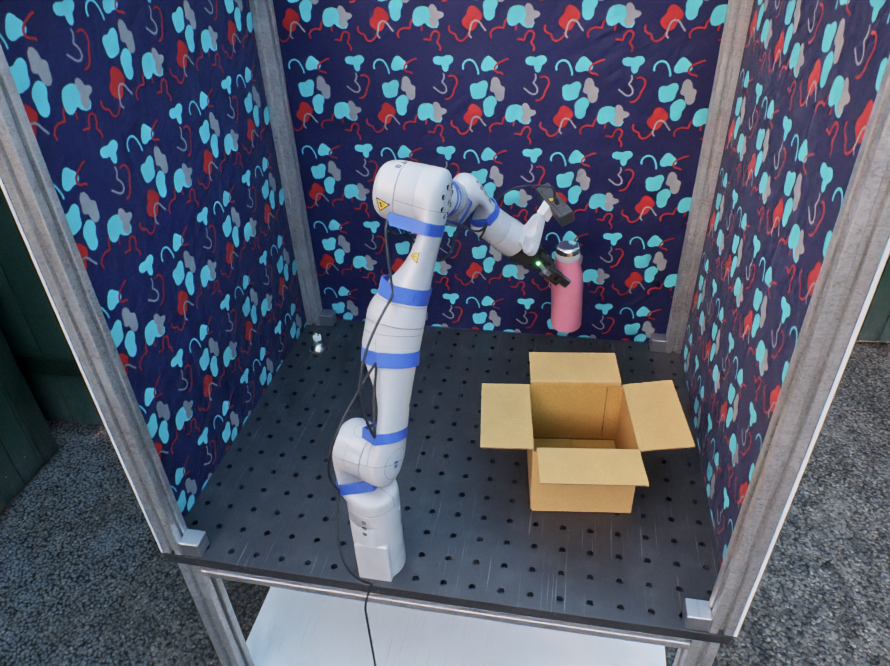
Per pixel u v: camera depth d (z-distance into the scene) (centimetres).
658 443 121.8
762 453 88.7
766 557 95.9
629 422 129.9
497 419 129.6
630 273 166.4
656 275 165.3
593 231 161.8
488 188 160.6
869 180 63.6
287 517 132.3
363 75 150.7
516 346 178.1
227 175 139.4
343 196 169.3
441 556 123.3
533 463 124.1
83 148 97.0
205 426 138.2
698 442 144.3
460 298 180.2
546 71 142.8
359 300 187.0
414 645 160.8
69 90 93.3
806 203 90.1
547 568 120.3
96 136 99.5
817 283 74.2
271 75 151.6
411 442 148.9
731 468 117.0
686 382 162.3
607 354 143.9
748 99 123.9
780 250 99.6
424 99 151.2
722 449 124.1
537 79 144.1
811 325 76.2
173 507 121.2
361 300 186.9
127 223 108.3
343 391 164.9
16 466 235.6
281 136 159.7
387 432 101.0
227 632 142.4
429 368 171.4
